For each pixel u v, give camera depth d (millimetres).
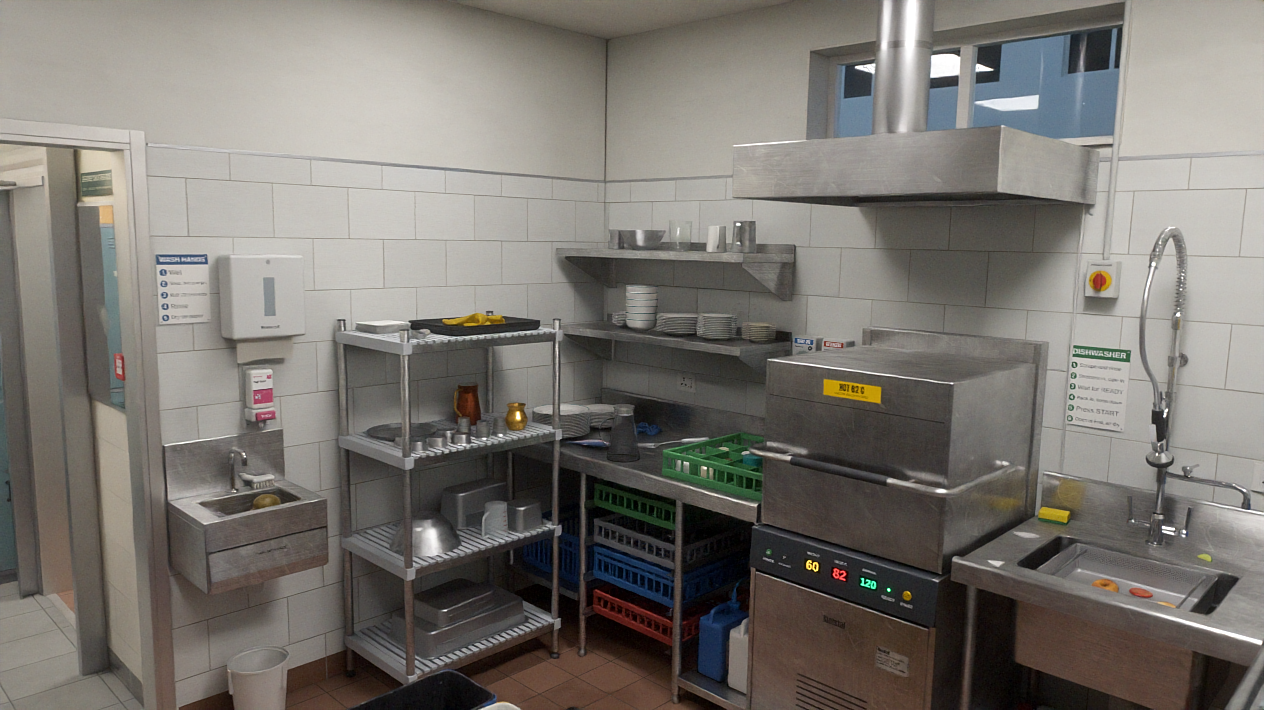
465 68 3787
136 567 3154
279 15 3198
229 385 3203
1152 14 2716
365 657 3507
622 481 3490
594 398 4546
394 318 3660
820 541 2858
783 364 2894
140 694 3381
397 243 3634
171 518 3057
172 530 3060
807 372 2832
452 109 3762
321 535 3134
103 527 3557
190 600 3184
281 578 3424
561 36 4147
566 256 4208
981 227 3134
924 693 2601
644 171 4254
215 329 3147
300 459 3429
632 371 4417
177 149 2994
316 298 3407
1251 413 2619
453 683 2557
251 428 3278
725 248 3742
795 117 3638
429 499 3880
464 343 3306
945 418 2520
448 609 3498
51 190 3343
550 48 4107
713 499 3167
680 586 3403
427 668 3349
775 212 3739
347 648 3616
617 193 4386
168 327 3033
